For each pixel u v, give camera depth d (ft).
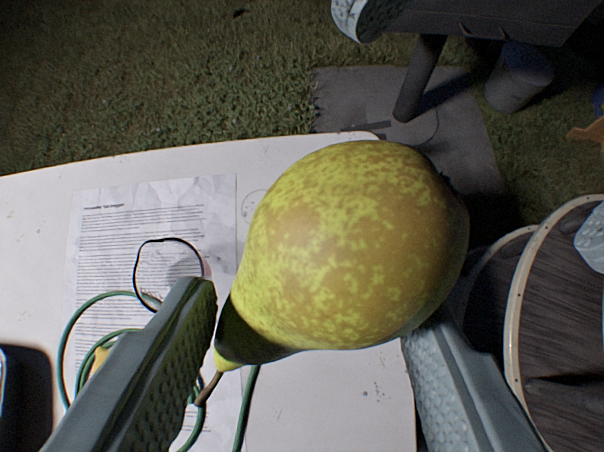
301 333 0.253
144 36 5.098
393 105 4.472
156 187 1.622
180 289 0.317
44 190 1.658
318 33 4.864
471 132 4.354
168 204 1.592
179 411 0.250
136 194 1.616
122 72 4.899
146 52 5.041
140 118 4.583
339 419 1.283
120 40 5.210
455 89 4.580
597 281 1.591
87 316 1.438
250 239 0.277
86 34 5.179
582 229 0.261
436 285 0.228
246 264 0.290
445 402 0.222
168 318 0.274
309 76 4.704
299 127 4.266
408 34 4.856
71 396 1.318
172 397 0.242
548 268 1.636
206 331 0.340
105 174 1.663
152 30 5.018
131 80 4.878
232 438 1.267
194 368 0.300
